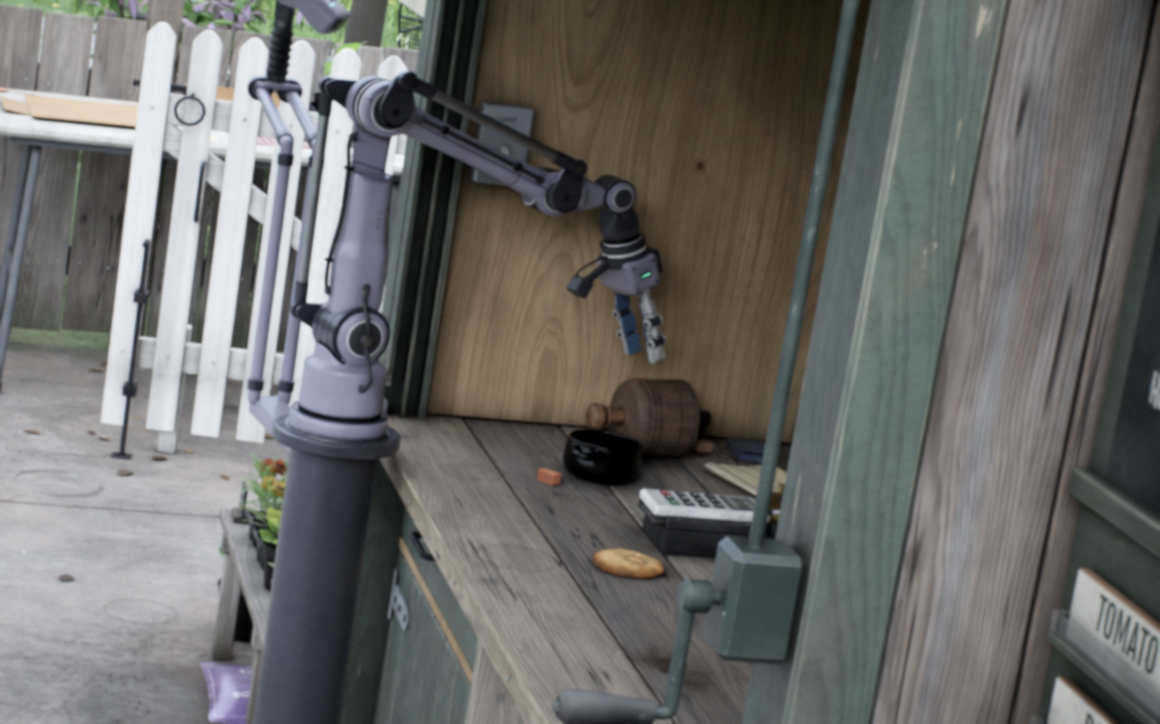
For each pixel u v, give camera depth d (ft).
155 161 20.871
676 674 6.774
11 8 23.892
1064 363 6.679
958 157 6.464
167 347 21.209
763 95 12.628
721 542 6.789
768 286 12.870
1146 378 6.449
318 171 11.518
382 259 11.478
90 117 22.723
